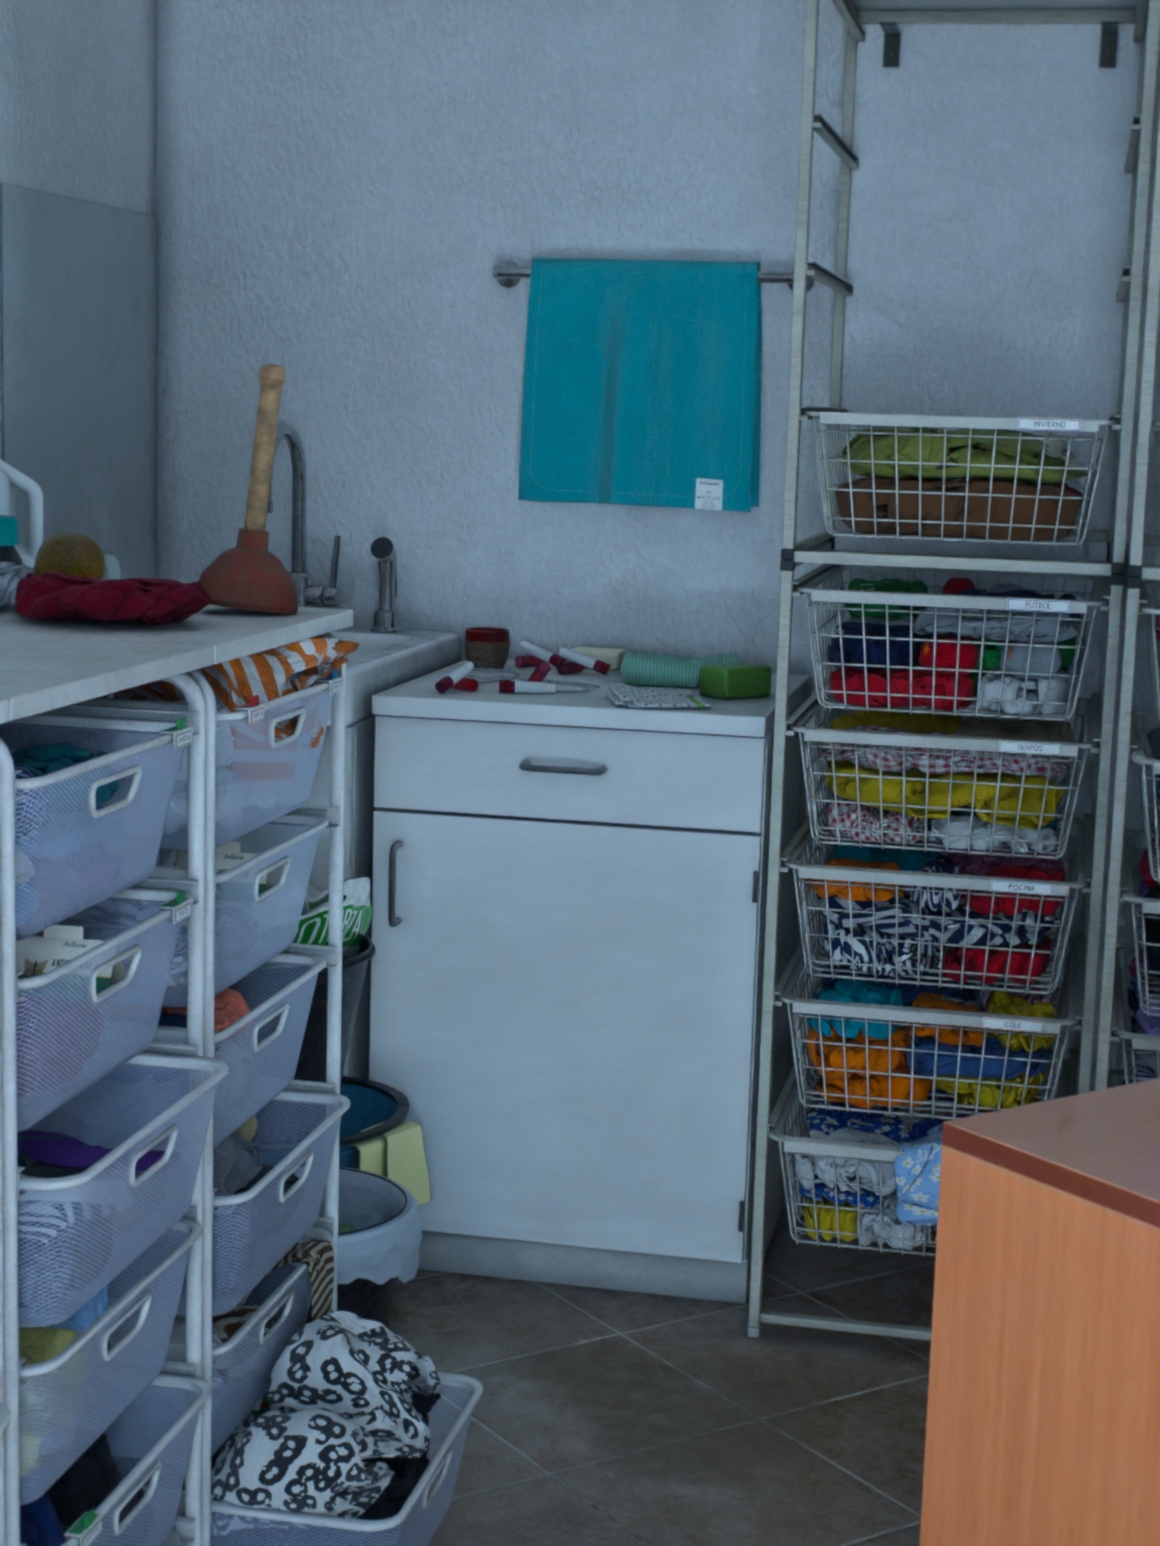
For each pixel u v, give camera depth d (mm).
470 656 3663
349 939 3153
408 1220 2820
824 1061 3281
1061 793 3163
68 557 2435
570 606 3800
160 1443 2116
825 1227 3238
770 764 3273
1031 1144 1739
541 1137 3357
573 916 3299
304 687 2473
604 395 3661
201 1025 2222
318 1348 2482
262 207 3809
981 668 3195
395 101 3739
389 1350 2502
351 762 3304
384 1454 2400
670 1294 3417
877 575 3691
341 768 2608
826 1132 3361
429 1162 3398
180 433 3893
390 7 3719
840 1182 3202
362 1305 2797
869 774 3192
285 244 3810
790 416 3078
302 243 3804
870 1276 3519
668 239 3682
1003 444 3094
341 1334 2493
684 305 3615
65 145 3494
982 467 3076
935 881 3113
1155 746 3313
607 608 3787
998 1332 1756
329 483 3853
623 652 3721
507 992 3336
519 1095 3354
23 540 3427
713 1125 3301
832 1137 3279
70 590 2290
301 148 3782
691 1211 3326
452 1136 3385
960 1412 1796
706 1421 2997
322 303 3812
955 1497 1806
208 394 3874
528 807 3290
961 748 3081
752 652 3749
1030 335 3590
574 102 3681
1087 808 3676
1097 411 3586
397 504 3834
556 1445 2914
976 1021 3129
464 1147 3383
